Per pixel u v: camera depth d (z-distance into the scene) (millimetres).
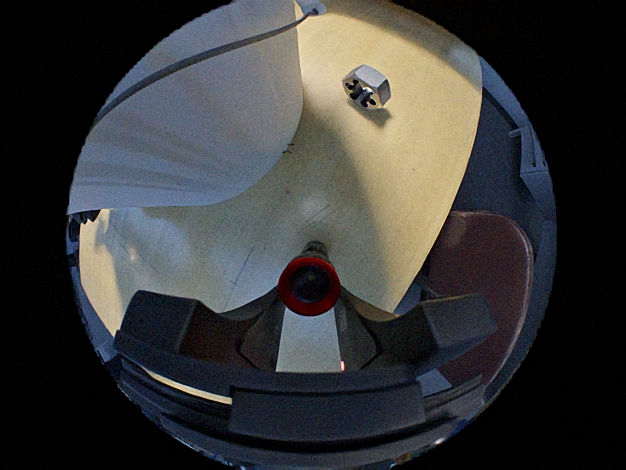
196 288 247
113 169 57
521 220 998
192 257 243
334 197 227
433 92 205
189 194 148
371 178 223
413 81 206
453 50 187
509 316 195
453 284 360
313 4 66
